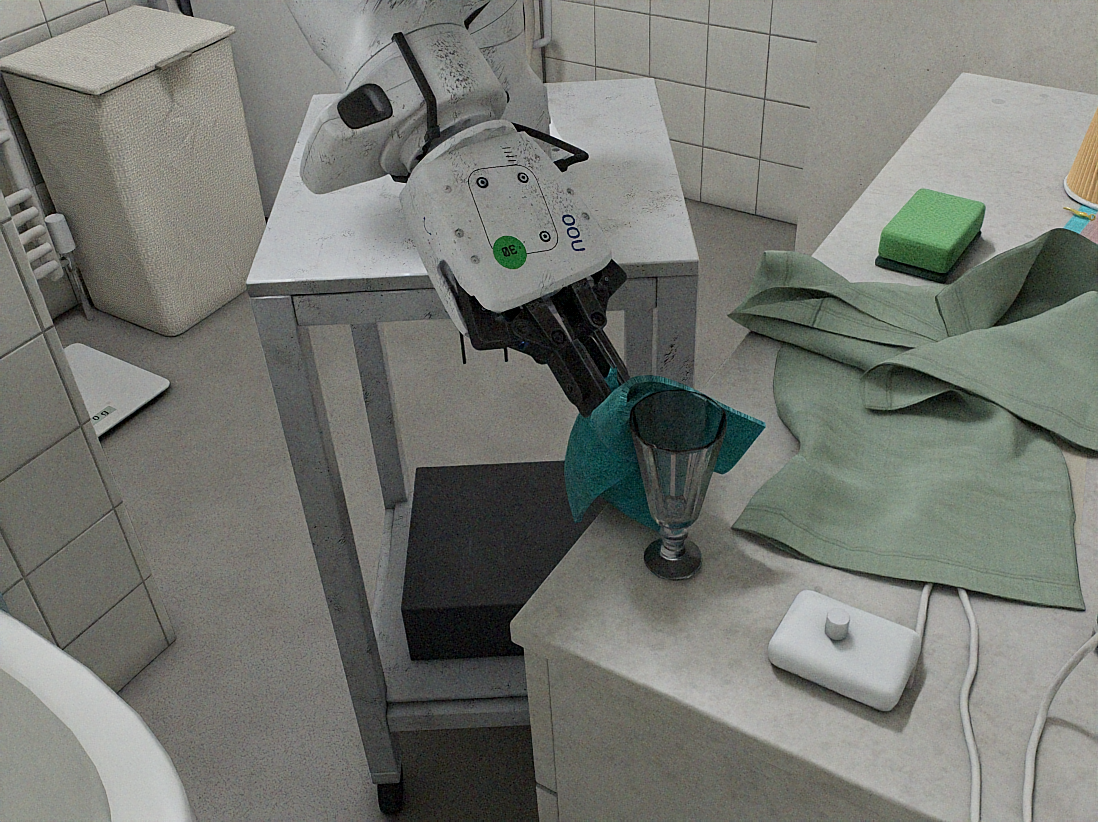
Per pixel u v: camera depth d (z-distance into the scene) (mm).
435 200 631
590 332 654
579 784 705
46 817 695
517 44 1030
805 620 602
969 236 908
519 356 2308
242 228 2475
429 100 625
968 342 786
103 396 2218
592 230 665
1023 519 679
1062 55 2014
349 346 2362
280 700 1649
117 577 1597
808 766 559
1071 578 641
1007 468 716
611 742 656
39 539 1456
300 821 1493
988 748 558
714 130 2661
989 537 669
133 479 2053
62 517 1478
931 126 1120
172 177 2258
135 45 2195
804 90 2481
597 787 695
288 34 2381
